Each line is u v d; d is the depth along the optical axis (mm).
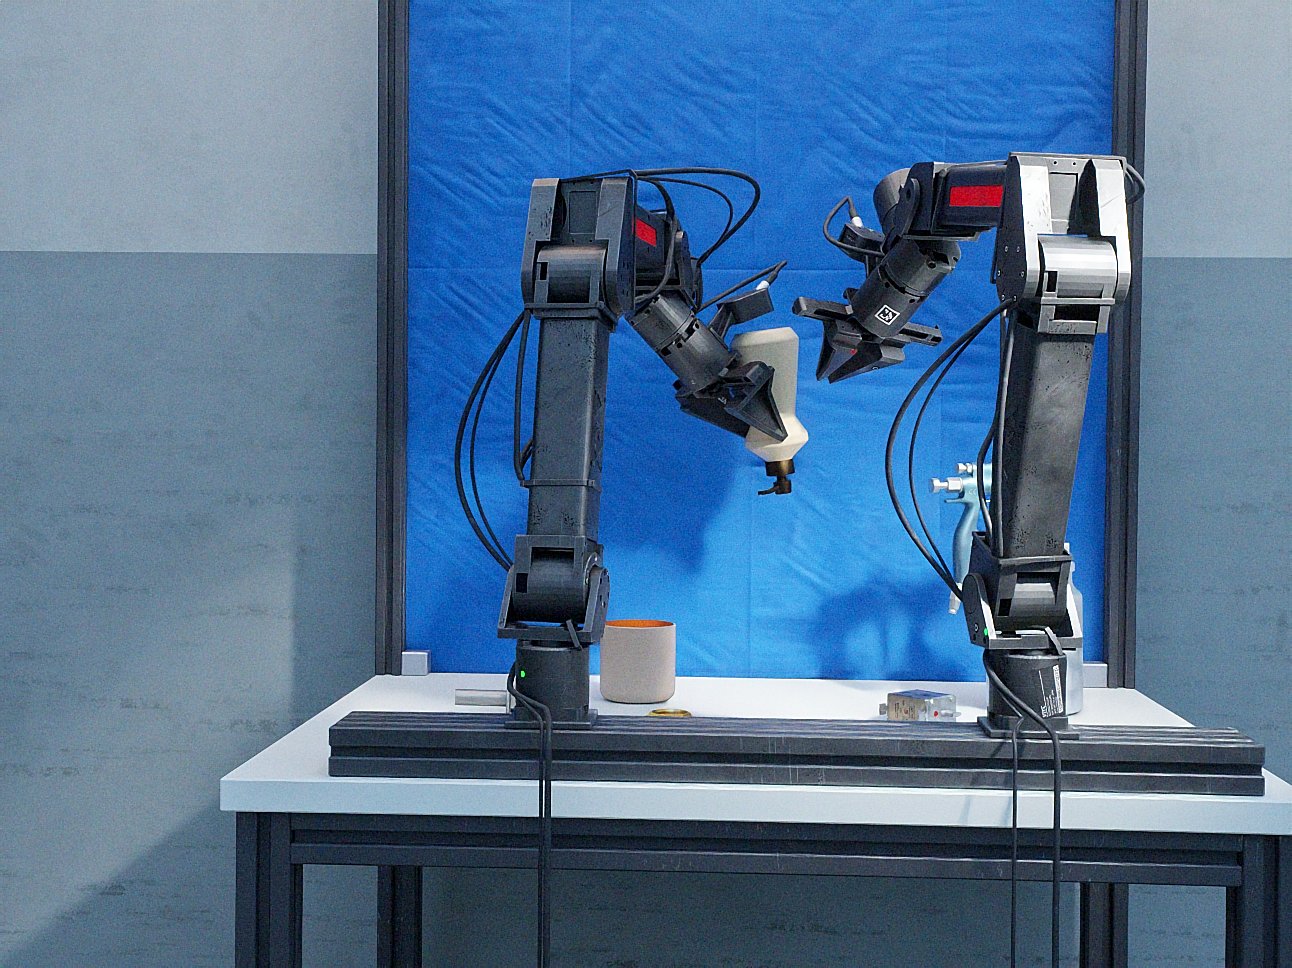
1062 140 1862
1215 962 1963
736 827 1301
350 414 1991
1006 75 1860
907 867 1295
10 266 2004
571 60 1888
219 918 2013
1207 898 1962
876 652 1883
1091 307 1259
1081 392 1276
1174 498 1952
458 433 1408
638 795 1294
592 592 1337
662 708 1668
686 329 1677
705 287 1883
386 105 1864
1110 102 1857
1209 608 1954
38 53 1996
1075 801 1277
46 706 2015
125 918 2017
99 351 2002
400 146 1864
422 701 1698
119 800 2014
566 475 1354
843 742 1297
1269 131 1938
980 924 1974
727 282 1881
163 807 2012
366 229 1985
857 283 1875
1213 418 1948
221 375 1997
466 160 1895
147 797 2013
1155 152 1944
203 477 2000
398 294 1868
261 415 1996
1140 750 1286
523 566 1344
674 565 1894
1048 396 1271
